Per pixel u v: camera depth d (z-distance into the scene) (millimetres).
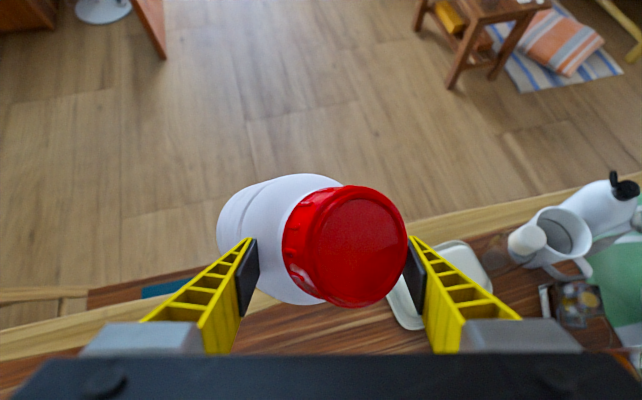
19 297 931
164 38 1853
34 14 1776
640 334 526
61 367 66
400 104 1728
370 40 1945
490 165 1572
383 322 525
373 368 65
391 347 509
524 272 568
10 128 1586
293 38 1934
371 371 65
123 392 61
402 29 1999
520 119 1707
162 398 59
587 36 1823
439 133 1649
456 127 1670
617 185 462
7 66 1764
